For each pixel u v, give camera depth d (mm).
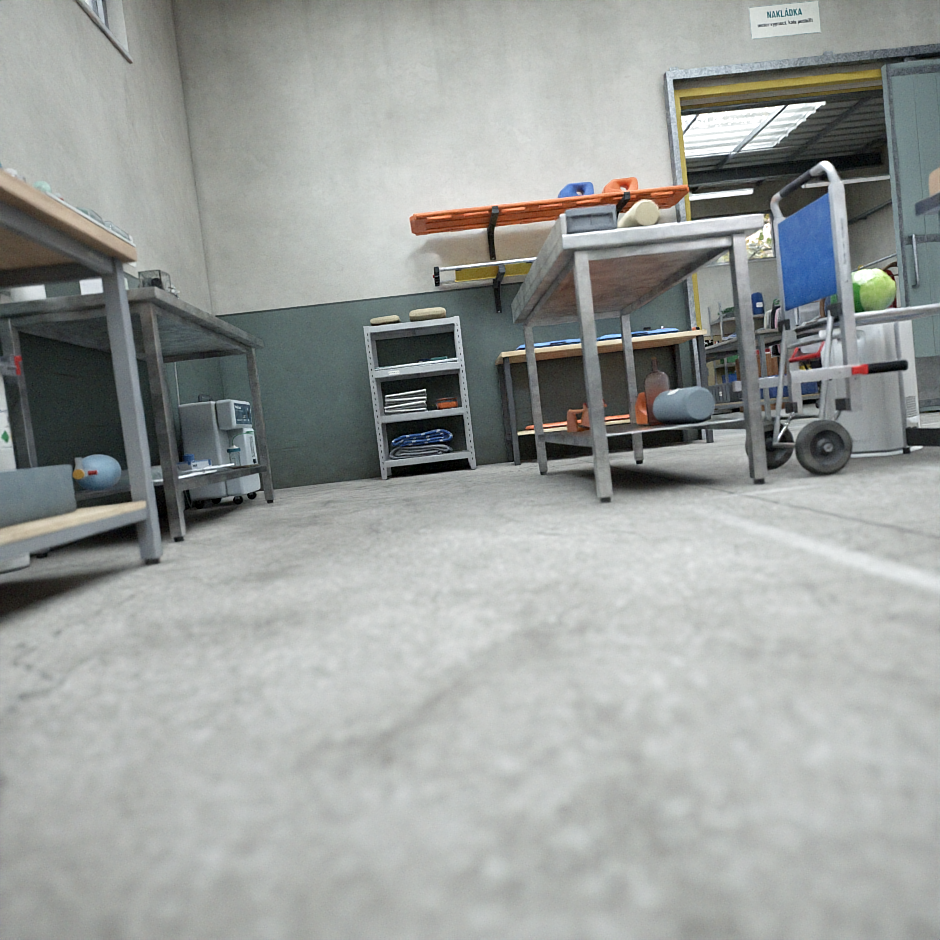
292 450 4923
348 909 415
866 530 1303
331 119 4826
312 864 463
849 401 2163
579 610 992
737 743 559
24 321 2360
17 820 570
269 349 4885
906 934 348
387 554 1653
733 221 2057
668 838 447
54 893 464
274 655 945
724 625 853
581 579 1177
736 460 3038
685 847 436
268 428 4911
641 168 4913
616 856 435
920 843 414
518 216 4649
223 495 3835
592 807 492
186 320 2718
